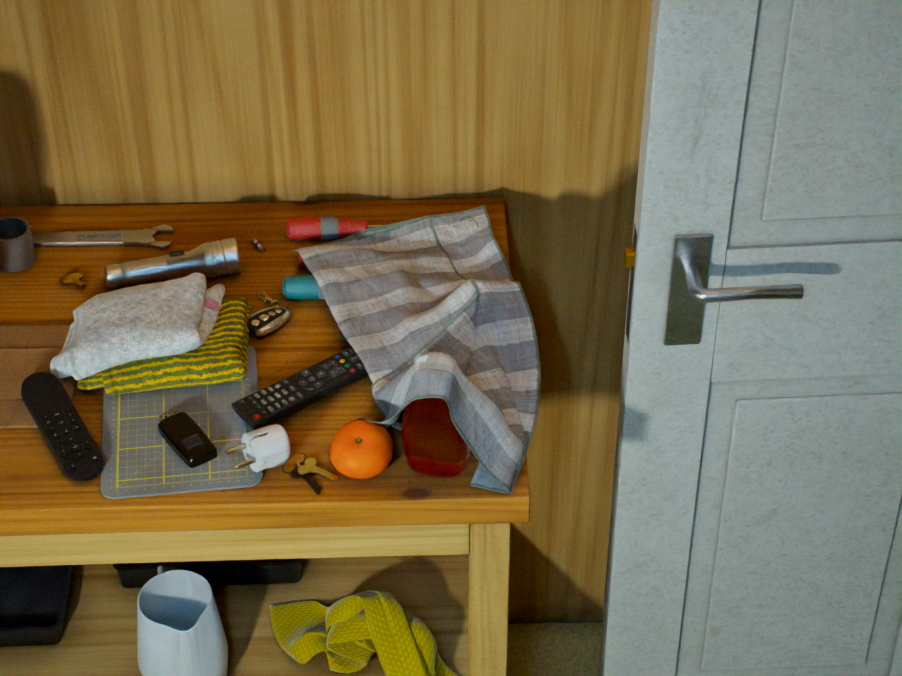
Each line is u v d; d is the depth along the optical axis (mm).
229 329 2137
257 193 2386
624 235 2446
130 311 2125
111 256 2305
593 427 2681
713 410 2217
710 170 1971
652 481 2283
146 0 2196
